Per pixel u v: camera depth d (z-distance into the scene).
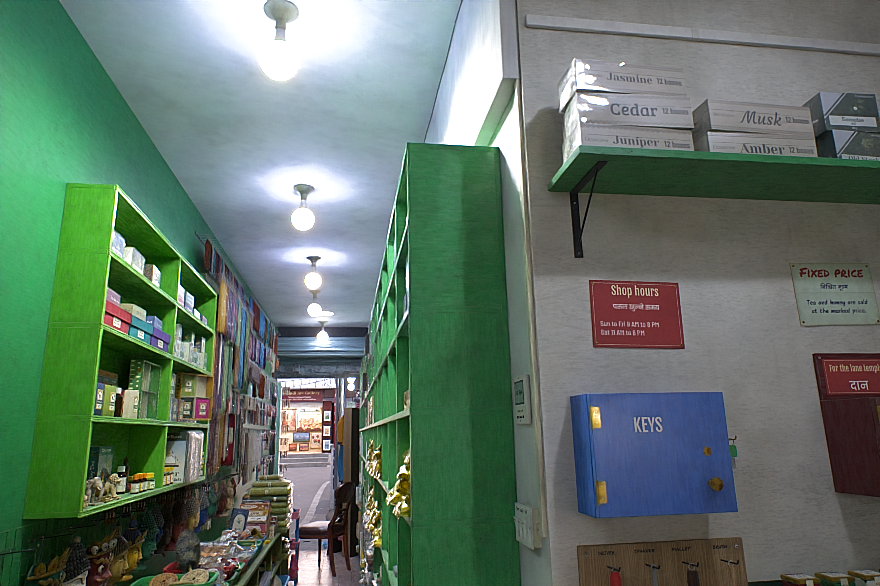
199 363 3.814
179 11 2.264
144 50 2.486
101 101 2.578
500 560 1.545
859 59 1.793
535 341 1.449
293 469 17.286
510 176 1.703
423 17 2.326
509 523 1.570
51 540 2.160
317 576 6.636
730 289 1.547
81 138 2.391
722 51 1.724
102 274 2.211
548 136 1.573
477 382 1.645
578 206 1.535
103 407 2.263
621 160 1.366
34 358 2.055
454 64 2.362
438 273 1.702
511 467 1.605
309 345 8.484
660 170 1.424
